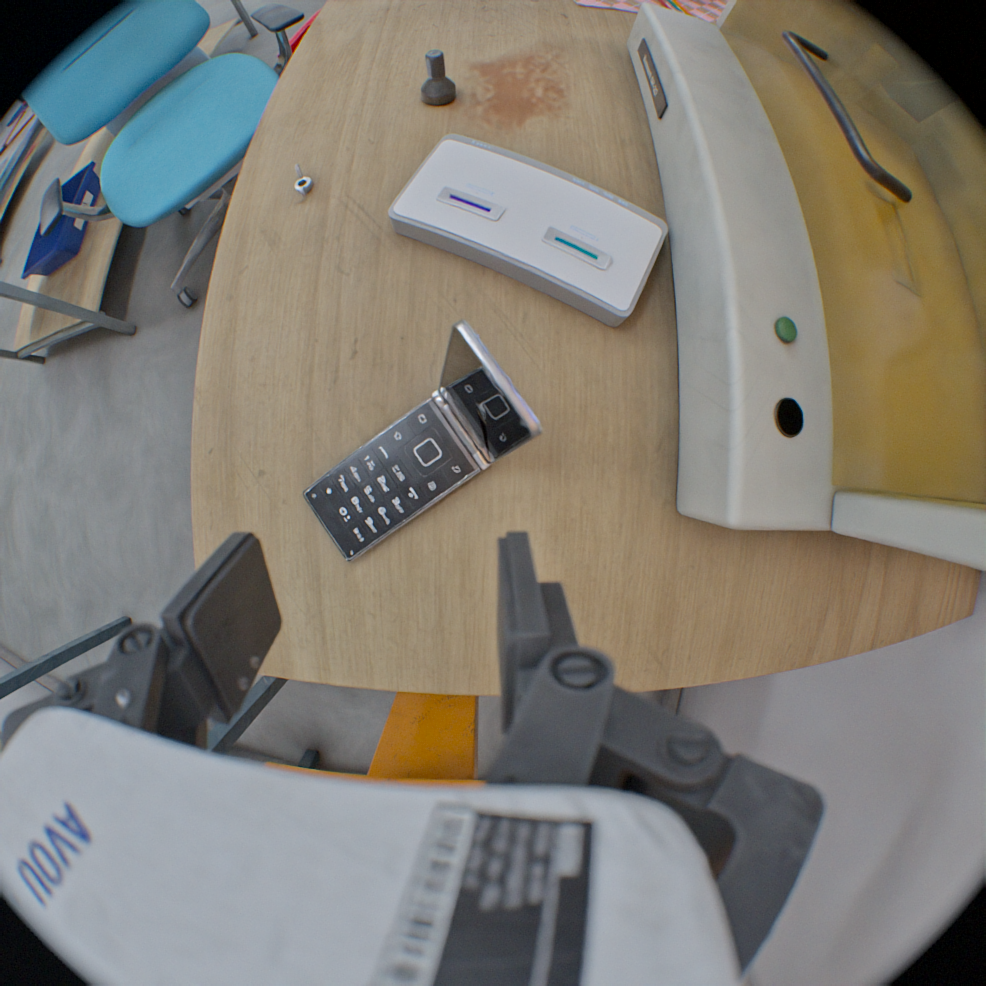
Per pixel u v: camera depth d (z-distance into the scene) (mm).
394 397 227
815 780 489
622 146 212
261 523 232
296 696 1184
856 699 453
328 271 219
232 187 847
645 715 62
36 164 862
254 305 220
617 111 208
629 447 231
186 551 1138
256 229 214
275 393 225
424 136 210
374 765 368
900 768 310
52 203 356
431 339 224
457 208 197
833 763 460
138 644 65
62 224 800
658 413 230
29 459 1091
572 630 83
